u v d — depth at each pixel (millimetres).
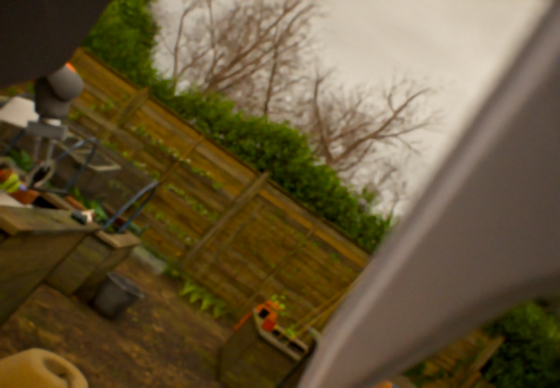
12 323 2648
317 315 7526
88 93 7495
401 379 2712
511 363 8355
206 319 6114
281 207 7582
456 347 7637
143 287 5465
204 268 7238
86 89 7490
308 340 7470
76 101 6664
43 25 72
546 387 8464
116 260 4277
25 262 2012
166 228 7254
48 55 75
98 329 3396
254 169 7564
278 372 4089
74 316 3333
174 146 7532
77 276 3603
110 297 3686
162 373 3408
